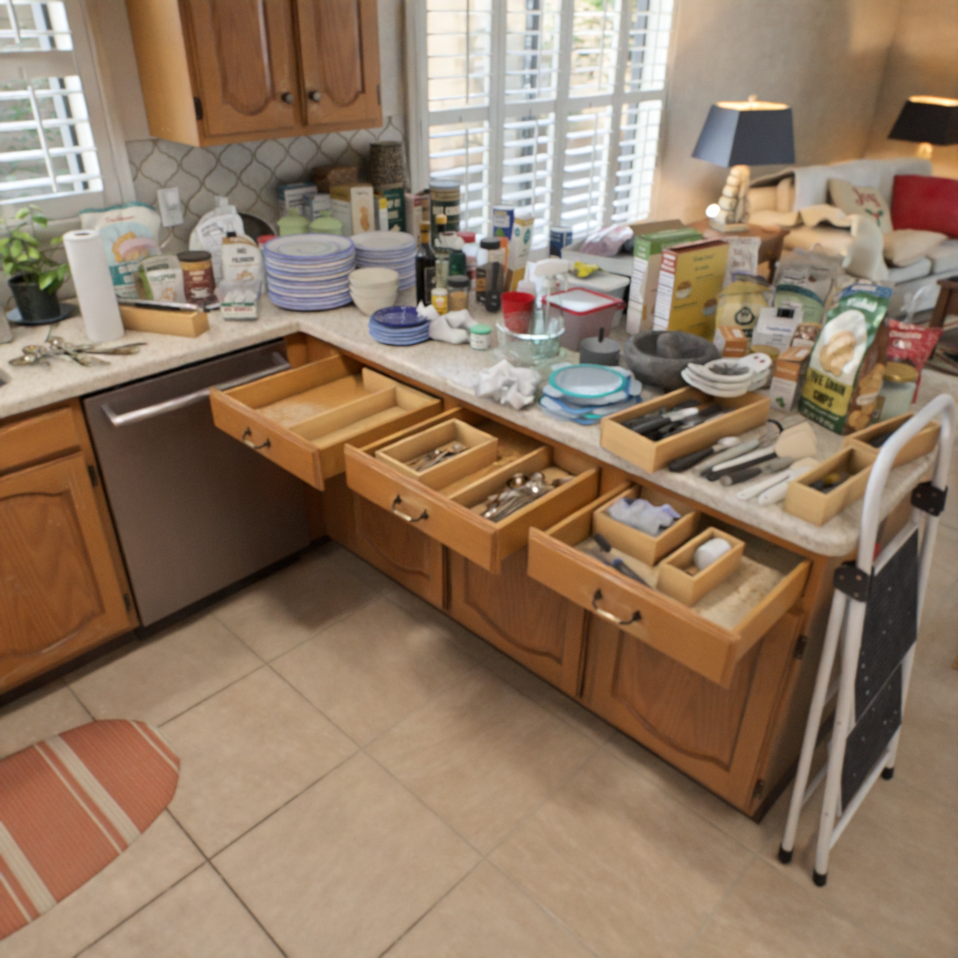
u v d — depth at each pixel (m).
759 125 4.147
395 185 2.898
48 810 1.966
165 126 2.400
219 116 2.298
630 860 1.882
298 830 1.935
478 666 2.424
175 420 2.210
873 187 5.119
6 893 1.783
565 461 1.910
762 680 1.669
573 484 1.737
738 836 1.941
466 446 2.013
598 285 2.249
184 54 2.188
